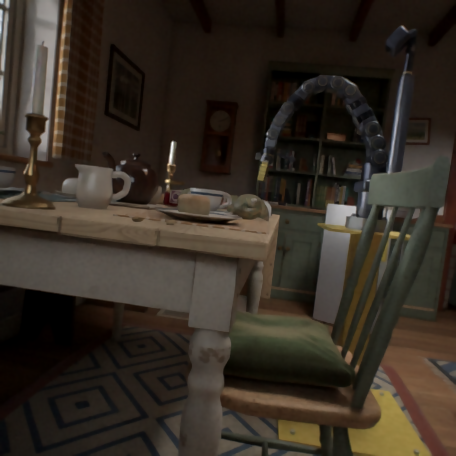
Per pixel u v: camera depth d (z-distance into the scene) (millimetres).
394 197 970
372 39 3691
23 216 644
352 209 2786
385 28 3571
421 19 3338
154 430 1373
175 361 1951
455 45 3596
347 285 1066
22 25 2136
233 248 599
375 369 738
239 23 3804
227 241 600
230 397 749
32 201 715
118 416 1432
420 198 806
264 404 736
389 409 1681
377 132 1513
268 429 1457
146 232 617
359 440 1428
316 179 3591
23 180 1990
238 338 839
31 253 703
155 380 1732
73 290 696
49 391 1548
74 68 2087
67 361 1819
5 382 1588
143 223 668
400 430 1526
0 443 1219
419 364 2295
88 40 2213
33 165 734
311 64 3529
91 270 689
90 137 2353
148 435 1342
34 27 2132
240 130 3900
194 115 3956
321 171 3623
